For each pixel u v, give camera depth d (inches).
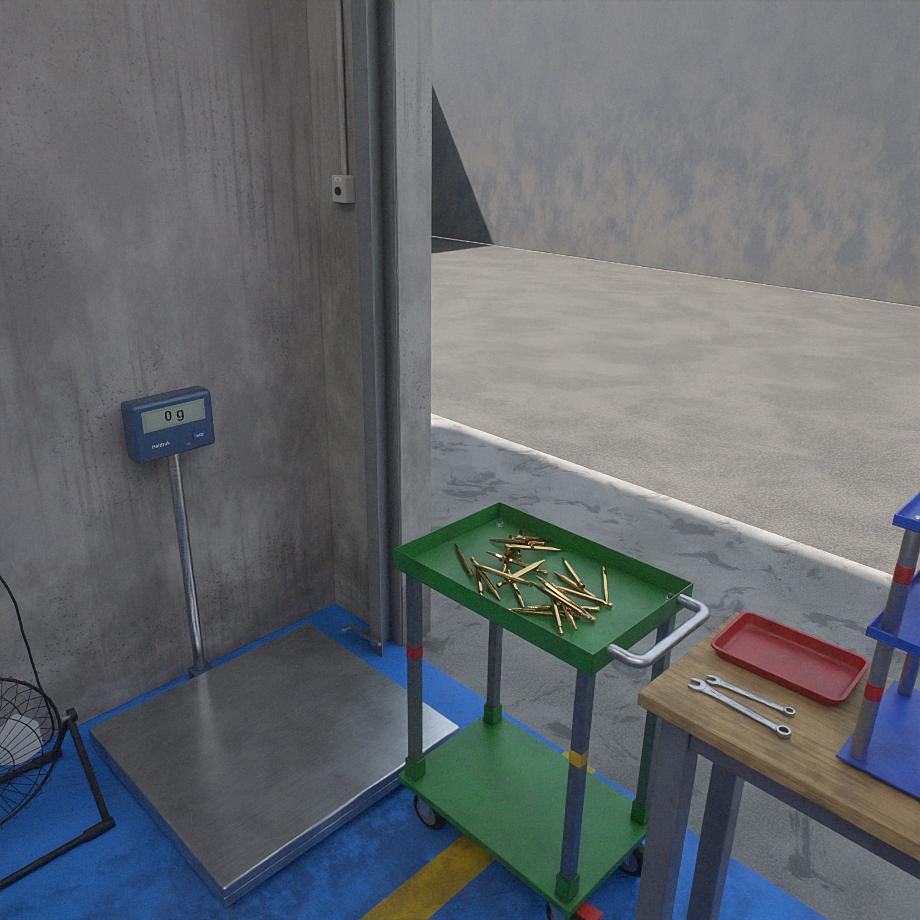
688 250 362.78
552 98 392.25
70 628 84.02
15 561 78.06
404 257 84.45
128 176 75.72
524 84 401.54
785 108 318.37
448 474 152.24
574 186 396.36
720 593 114.63
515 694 93.69
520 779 73.75
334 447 101.28
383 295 86.61
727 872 71.68
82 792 79.18
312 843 72.26
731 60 328.18
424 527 98.55
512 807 70.71
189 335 84.53
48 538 79.75
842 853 73.73
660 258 373.59
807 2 303.21
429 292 88.38
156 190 77.94
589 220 395.34
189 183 80.07
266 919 66.85
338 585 109.20
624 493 145.43
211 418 84.42
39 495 77.96
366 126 77.28
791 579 118.46
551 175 404.20
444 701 92.38
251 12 79.80
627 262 386.43
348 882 70.21
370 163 78.36
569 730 88.24
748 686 51.23
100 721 88.54
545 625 58.37
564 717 90.16
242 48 80.15
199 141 79.63
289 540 101.87
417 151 81.82
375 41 77.25
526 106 404.08
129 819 76.20
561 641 54.37
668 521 135.34
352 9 74.57
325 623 106.44
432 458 159.41
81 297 75.69
